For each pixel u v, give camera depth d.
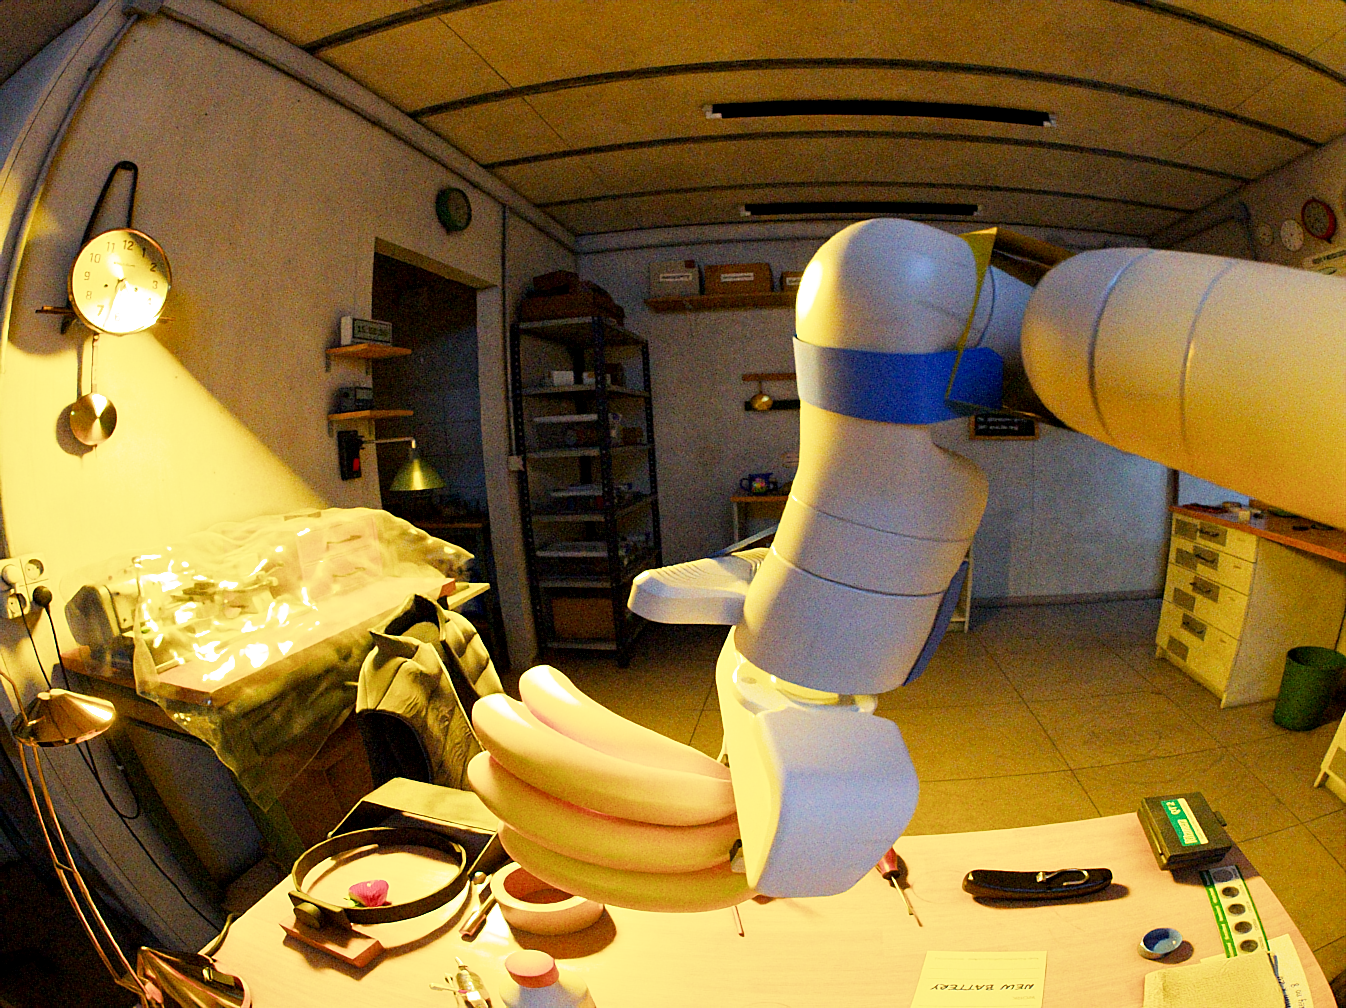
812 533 0.236
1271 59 0.790
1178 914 0.369
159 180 0.919
